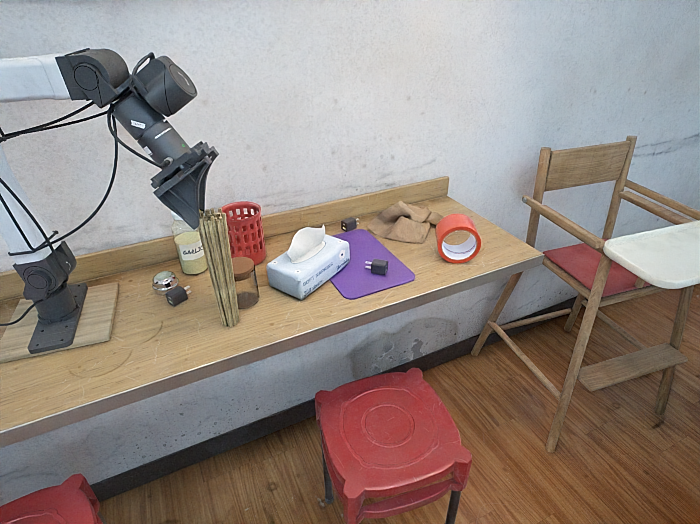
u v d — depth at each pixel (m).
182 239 0.993
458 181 1.390
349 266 1.037
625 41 1.420
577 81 1.411
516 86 1.311
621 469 1.430
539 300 1.937
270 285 0.972
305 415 1.595
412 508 0.966
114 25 0.822
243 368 1.366
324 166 1.156
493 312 1.689
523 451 1.488
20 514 0.868
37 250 0.760
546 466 1.441
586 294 1.314
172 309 0.916
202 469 1.447
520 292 1.841
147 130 0.663
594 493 1.365
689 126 1.808
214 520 1.310
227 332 0.855
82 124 0.875
